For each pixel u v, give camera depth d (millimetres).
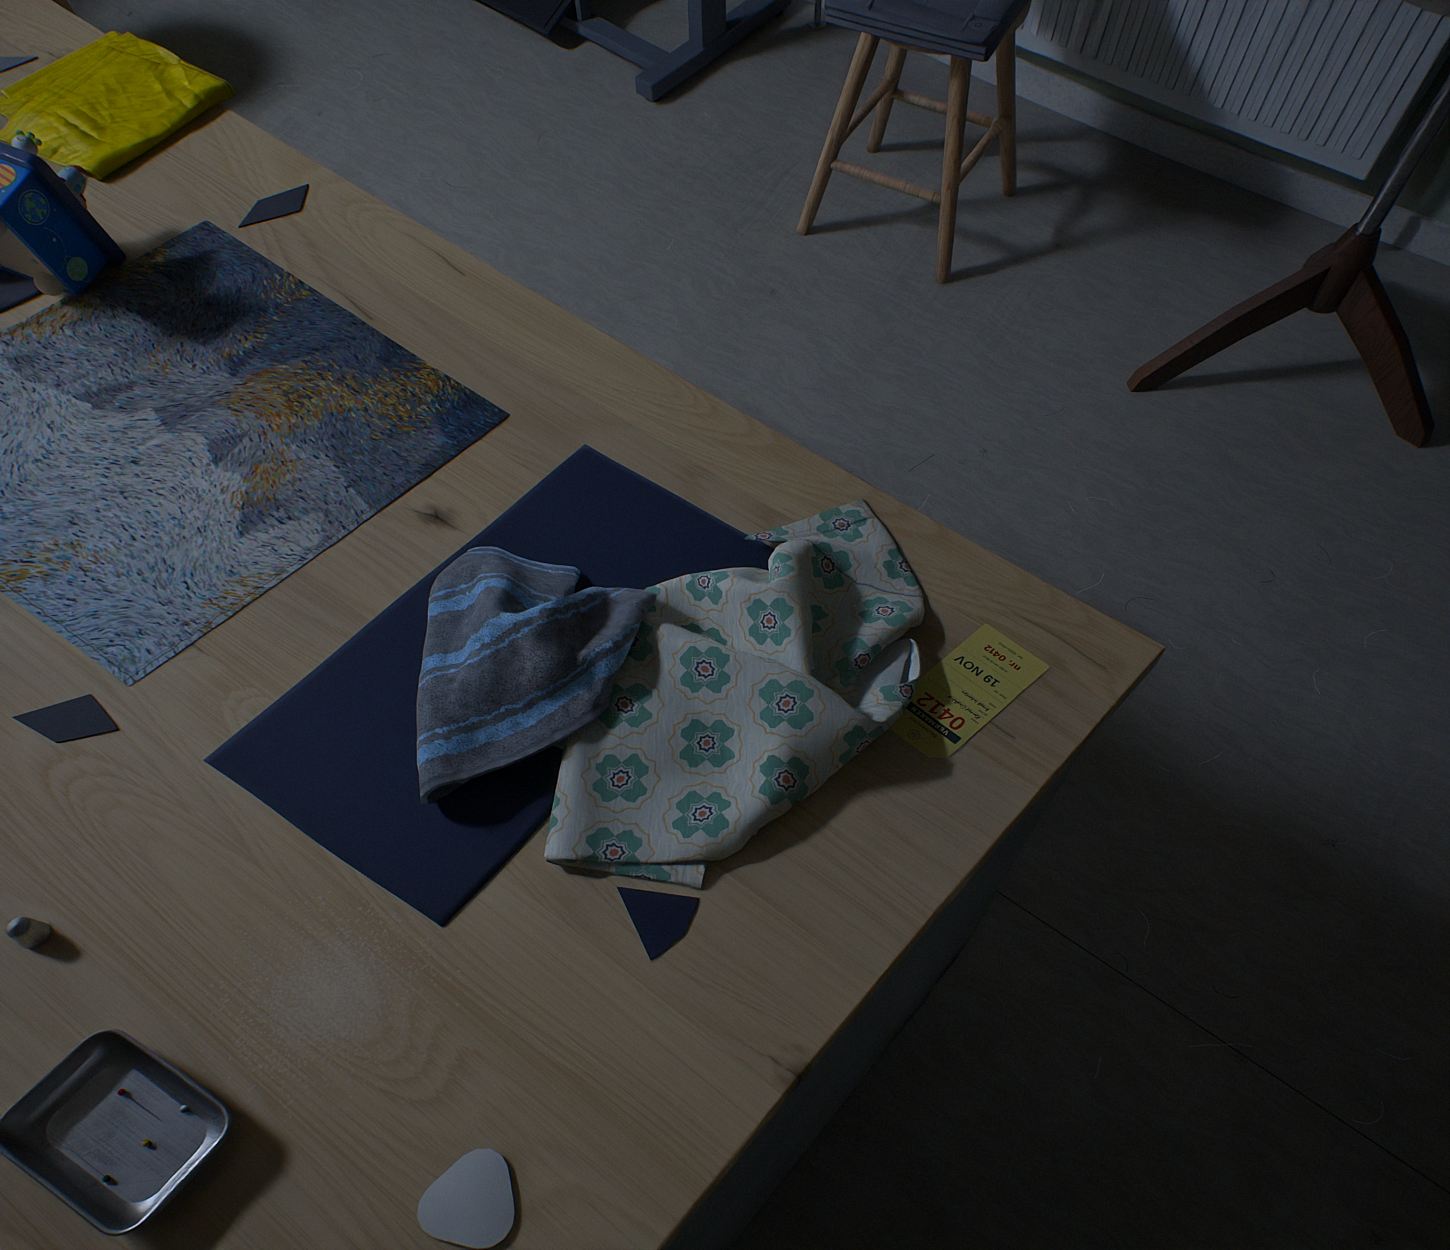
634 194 2563
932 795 849
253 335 1081
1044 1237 1523
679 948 790
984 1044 1640
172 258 1130
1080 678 901
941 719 881
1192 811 1822
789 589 882
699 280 2432
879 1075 1618
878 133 2576
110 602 932
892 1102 1601
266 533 968
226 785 852
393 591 940
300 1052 757
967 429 2226
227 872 819
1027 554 2076
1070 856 1783
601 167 2606
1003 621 928
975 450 2199
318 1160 726
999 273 2440
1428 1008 1675
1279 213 2519
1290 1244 1526
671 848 816
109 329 1081
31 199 1028
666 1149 727
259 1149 729
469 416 1035
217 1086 748
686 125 2678
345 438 1021
